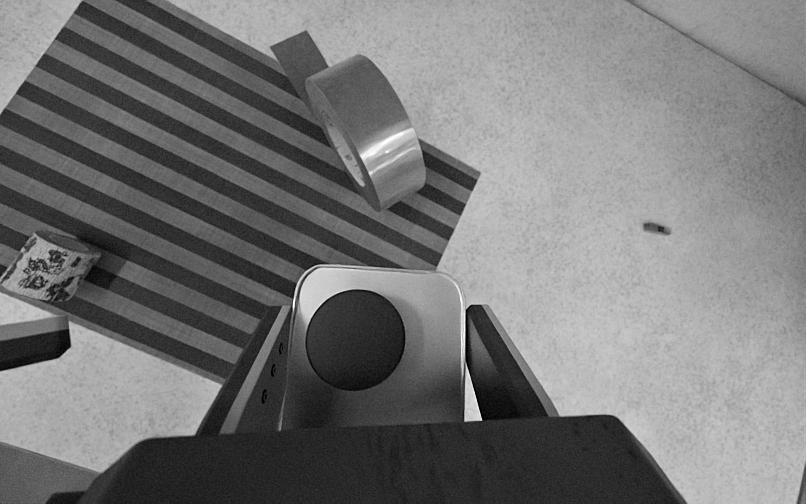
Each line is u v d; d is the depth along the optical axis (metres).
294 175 0.375
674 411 0.434
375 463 0.055
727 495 0.438
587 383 0.417
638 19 0.471
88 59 0.349
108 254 0.339
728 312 0.459
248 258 0.360
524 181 0.424
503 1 0.438
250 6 0.384
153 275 0.344
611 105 0.453
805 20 0.419
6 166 0.330
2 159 0.330
